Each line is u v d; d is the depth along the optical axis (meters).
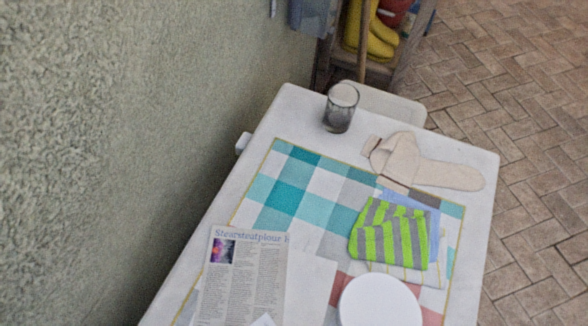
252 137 0.909
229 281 0.725
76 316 0.676
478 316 1.564
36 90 0.434
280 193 0.830
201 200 1.051
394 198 0.838
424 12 1.706
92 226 0.624
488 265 1.678
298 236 0.781
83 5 0.452
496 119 2.123
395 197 0.838
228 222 0.788
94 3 0.466
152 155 0.719
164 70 0.655
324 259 0.753
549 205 1.857
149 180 0.742
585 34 2.558
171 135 0.759
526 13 2.640
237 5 0.831
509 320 1.563
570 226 1.805
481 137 2.050
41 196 0.497
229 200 0.815
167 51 0.643
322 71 2.177
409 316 0.680
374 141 0.919
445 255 0.763
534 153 2.015
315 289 0.728
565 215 1.834
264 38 1.052
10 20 0.380
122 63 0.550
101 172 0.593
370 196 0.838
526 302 1.606
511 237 1.757
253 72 1.069
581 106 2.213
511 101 2.200
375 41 2.033
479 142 2.032
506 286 1.635
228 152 1.109
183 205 0.947
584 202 1.879
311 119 0.946
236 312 0.697
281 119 0.940
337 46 2.116
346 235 0.789
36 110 0.444
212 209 0.803
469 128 2.078
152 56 0.608
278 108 0.958
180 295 0.709
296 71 1.524
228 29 0.828
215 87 0.868
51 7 0.414
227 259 0.746
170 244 0.957
